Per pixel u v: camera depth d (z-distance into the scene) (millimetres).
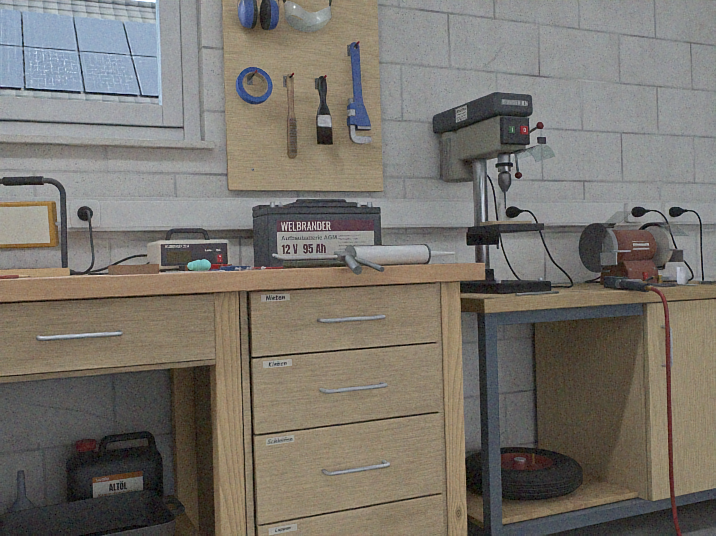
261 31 2381
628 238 2613
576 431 2613
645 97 3077
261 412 1730
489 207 2715
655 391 2313
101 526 1929
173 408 2225
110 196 2228
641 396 2330
